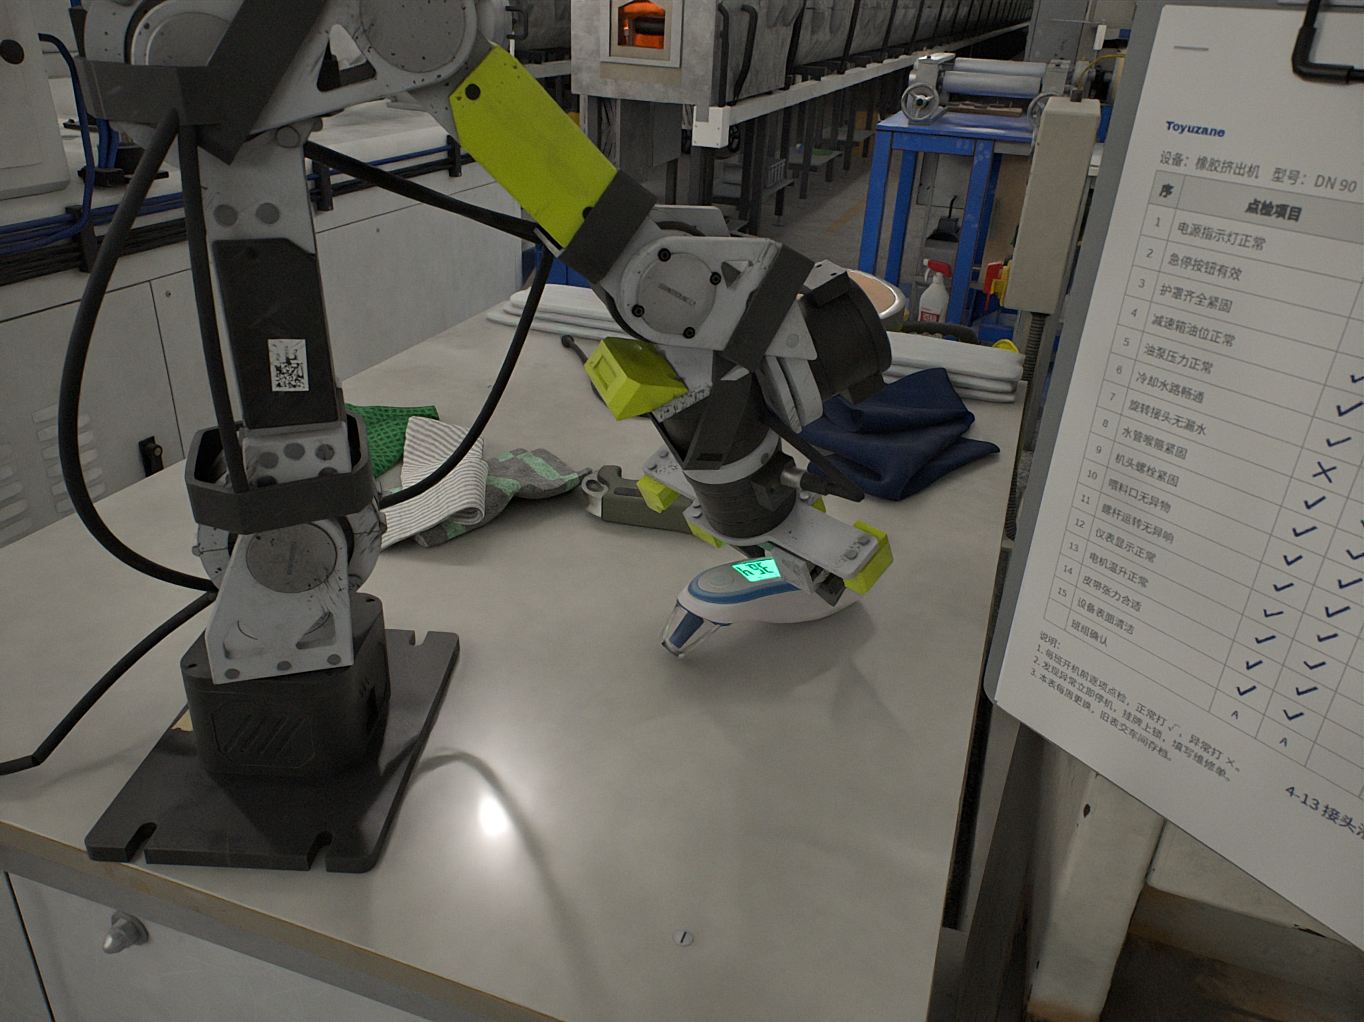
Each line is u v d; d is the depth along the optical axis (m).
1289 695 0.373
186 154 0.367
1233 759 0.396
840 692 0.602
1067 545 0.435
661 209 0.500
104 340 1.457
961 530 0.795
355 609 0.536
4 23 1.242
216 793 0.493
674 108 4.292
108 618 0.633
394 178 0.477
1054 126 1.582
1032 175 1.620
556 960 0.429
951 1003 1.043
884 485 0.826
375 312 2.040
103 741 0.535
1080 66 3.035
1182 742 0.412
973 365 1.045
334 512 0.452
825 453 0.915
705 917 0.453
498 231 2.438
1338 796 0.367
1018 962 0.594
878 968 0.434
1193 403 0.377
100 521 0.425
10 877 0.560
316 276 0.415
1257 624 0.376
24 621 0.627
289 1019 0.526
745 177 4.617
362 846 0.467
